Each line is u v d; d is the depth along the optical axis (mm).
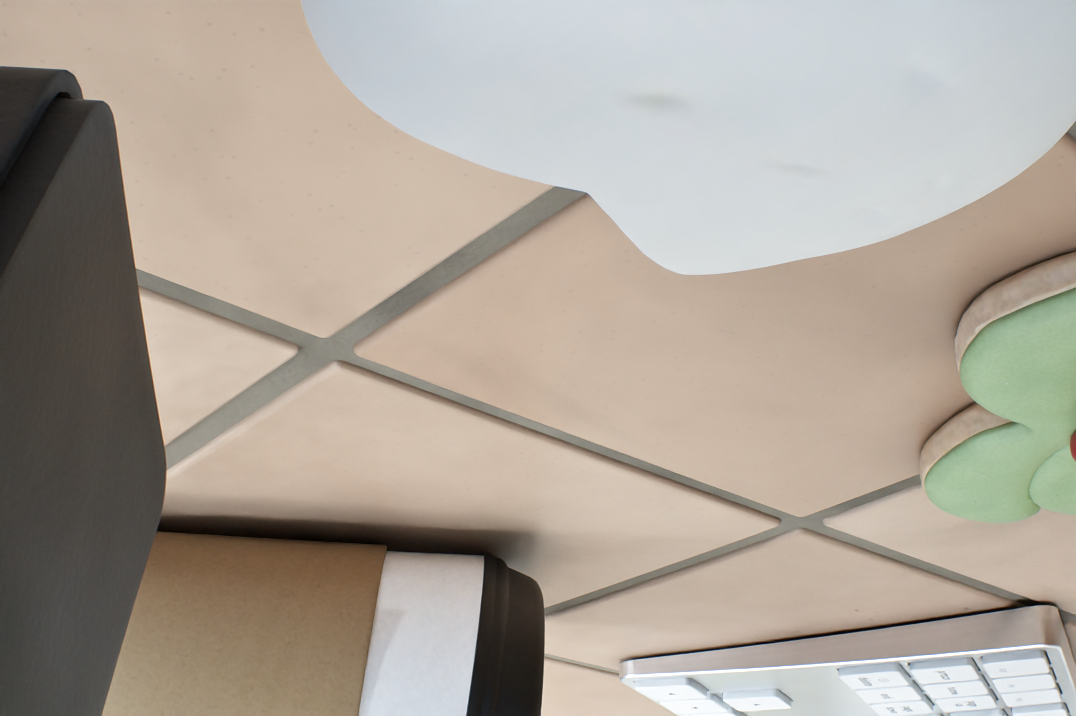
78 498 64
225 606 258
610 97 91
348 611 259
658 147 95
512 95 92
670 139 94
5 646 55
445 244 186
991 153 97
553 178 99
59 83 60
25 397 55
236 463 254
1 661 55
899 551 292
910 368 215
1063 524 277
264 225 182
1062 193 170
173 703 252
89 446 65
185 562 265
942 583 312
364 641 255
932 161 96
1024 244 181
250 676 252
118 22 145
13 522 55
